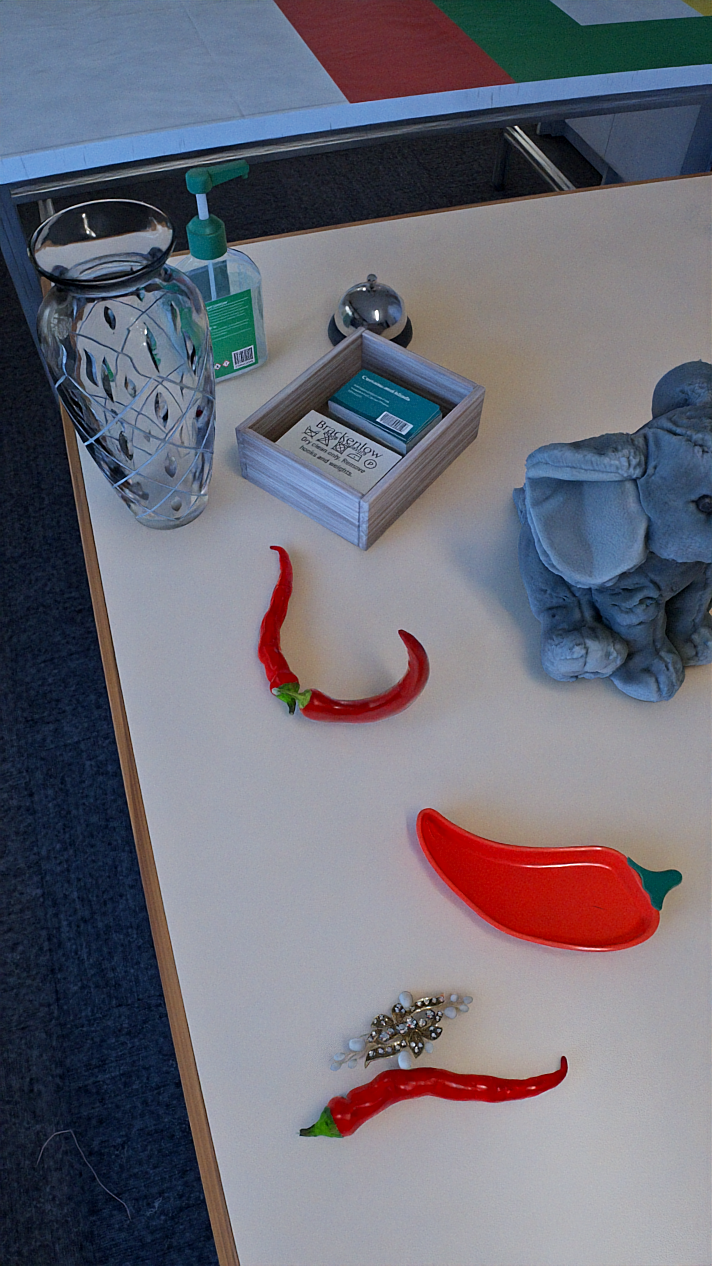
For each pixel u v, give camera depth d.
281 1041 0.482
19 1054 1.265
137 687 0.613
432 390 0.746
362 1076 0.472
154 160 1.085
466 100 1.144
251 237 2.507
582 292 0.891
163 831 0.552
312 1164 0.447
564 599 0.590
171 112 1.080
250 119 1.073
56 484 1.930
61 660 1.665
